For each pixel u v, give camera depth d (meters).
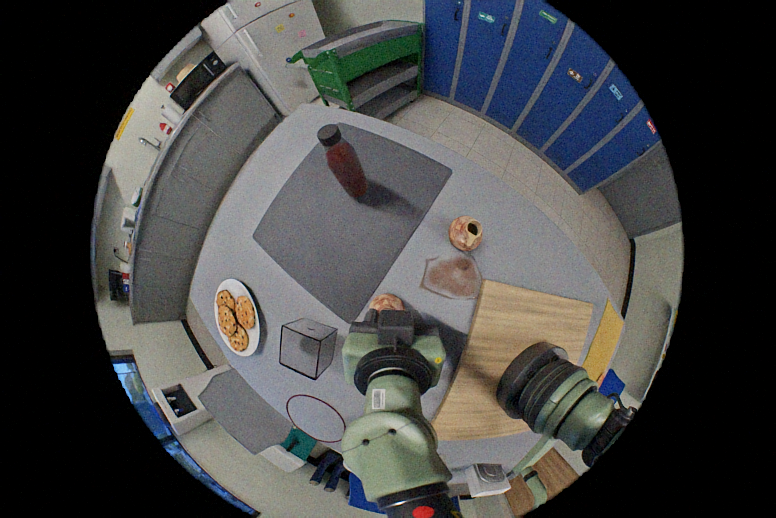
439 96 1.186
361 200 0.347
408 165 0.349
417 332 0.175
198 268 0.382
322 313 0.326
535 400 0.155
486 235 0.317
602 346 0.222
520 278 0.299
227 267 0.365
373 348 0.146
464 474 0.213
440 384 0.285
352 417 0.287
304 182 0.368
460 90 1.000
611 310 0.234
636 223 0.582
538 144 0.965
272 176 0.385
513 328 0.271
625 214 0.722
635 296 0.544
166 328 0.807
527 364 0.218
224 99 0.659
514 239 0.310
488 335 0.276
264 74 0.716
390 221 0.336
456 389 0.265
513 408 0.203
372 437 0.065
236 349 0.306
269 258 0.353
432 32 0.564
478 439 0.244
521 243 0.308
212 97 0.546
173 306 0.969
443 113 1.198
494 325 0.277
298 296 0.335
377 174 0.353
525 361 0.229
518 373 0.220
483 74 0.737
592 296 0.262
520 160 1.083
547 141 0.870
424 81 1.088
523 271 0.300
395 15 0.626
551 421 0.099
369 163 0.358
